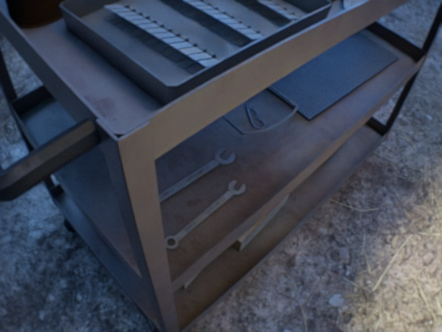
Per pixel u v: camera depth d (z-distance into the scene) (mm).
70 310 980
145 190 331
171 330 731
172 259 619
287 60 382
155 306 599
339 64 975
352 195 1305
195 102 310
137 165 299
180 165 739
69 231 1095
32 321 940
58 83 317
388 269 1133
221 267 973
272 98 877
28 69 1608
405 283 1100
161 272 482
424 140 1509
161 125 295
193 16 447
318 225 1222
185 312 890
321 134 819
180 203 687
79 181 698
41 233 1120
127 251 620
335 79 932
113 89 364
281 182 732
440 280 1110
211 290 932
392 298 1071
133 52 396
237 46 414
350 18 432
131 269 573
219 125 811
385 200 1301
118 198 352
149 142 292
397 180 1362
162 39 384
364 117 819
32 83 1549
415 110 1625
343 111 871
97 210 663
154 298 551
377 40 1092
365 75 957
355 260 1150
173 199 691
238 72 329
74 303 995
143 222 364
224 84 325
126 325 975
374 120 1308
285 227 1060
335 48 1022
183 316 883
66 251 1093
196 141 780
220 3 474
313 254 1156
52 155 266
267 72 367
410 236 1208
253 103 861
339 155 1239
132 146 279
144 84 354
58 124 782
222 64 351
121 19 436
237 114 836
